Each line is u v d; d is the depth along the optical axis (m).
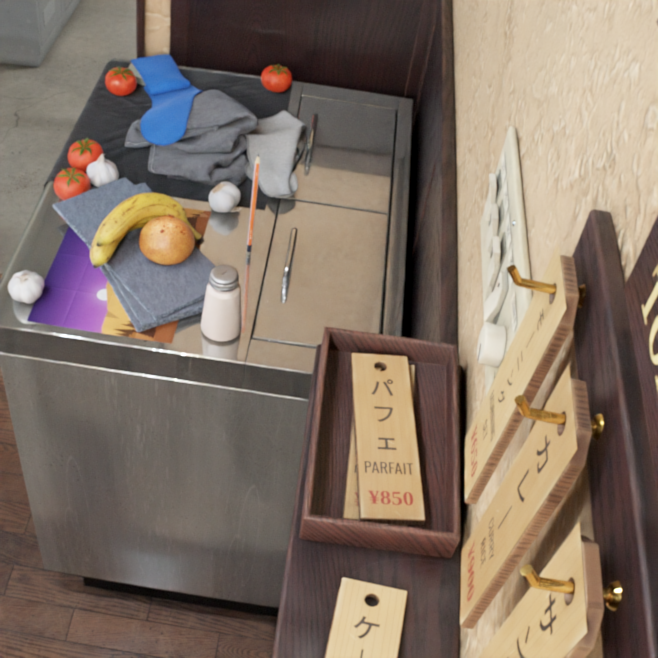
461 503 0.847
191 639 1.878
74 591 1.922
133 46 3.342
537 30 0.810
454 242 1.118
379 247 1.493
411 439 0.860
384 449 0.849
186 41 1.857
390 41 1.807
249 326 1.356
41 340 1.324
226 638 1.887
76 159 1.523
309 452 0.845
